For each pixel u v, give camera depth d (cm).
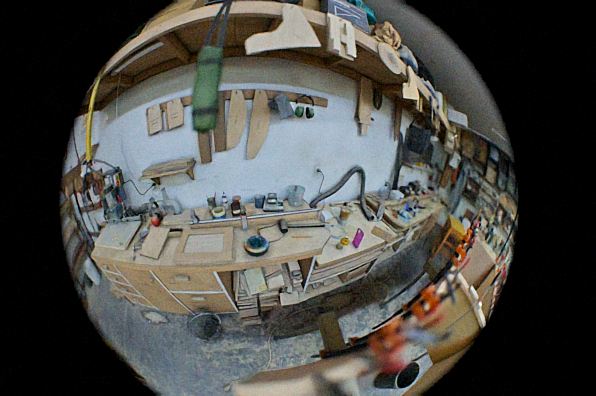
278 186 134.6
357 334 94.6
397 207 144.0
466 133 110.0
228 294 88.5
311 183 143.6
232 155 107.9
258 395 9.3
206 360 59.4
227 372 54.8
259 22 33.1
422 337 9.0
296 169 131.3
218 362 61.8
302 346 89.0
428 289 21.7
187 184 105.6
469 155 119.2
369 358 13.6
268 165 121.7
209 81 29.6
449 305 25.8
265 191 133.1
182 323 84.6
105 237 45.7
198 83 28.5
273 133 109.1
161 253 66.1
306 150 124.7
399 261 176.0
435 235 225.5
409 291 126.6
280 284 110.1
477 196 116.1
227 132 93.7
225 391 34.1
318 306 127.9
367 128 121.0
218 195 120.5
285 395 9.9
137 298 66.2
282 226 97.3
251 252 74.4
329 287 139.2
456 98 59.9
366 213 135.9
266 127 100.9
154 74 43.5
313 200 150.3
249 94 85.9
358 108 115.3
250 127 97.3
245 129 100.8
